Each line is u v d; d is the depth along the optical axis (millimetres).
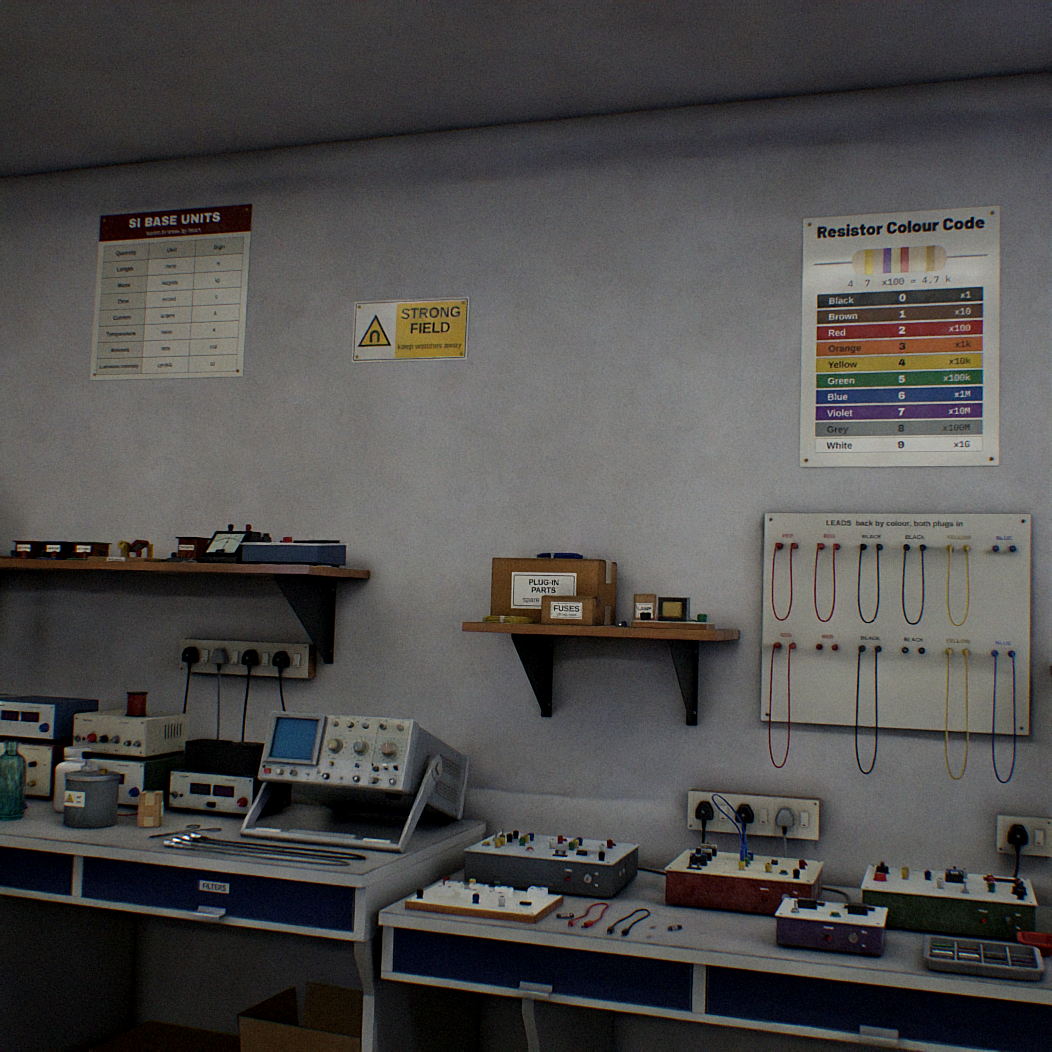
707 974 2078
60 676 3248
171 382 3199
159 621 3161
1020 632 2491
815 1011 2017
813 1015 2017
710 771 2689
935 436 2585
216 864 2331
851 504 2632
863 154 2674
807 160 2712
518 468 2878
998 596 2509
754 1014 2047
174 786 2809
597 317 2842
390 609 2958
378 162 3050
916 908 2207
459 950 2219
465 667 2887
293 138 3072
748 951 2054
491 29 2457
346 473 3020
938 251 2608
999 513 2536
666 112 2822
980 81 2606
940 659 2537
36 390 3336
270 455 3091
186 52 2600
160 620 3161
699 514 2735
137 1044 2843
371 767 2502
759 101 2755
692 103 2787
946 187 2614
